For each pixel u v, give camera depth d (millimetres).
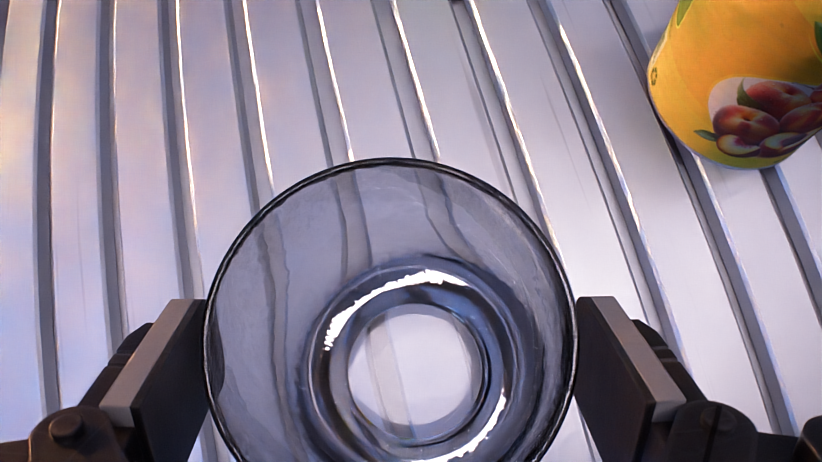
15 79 263
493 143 233
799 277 207
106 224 239
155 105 250
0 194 243
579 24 248
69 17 273
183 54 258
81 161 245
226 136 243
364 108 242
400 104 243
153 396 86
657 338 107
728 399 195
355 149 236
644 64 248
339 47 252
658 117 245
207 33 261
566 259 216
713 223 223
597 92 237
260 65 253
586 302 112
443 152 233
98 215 236
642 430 85
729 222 216
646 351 96
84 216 236
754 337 209
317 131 240
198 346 109
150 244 230
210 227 230
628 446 89
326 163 235
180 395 98
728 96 187
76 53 264
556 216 222
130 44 263
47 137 261
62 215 237
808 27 143
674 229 217
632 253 227
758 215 216
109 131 262
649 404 83
